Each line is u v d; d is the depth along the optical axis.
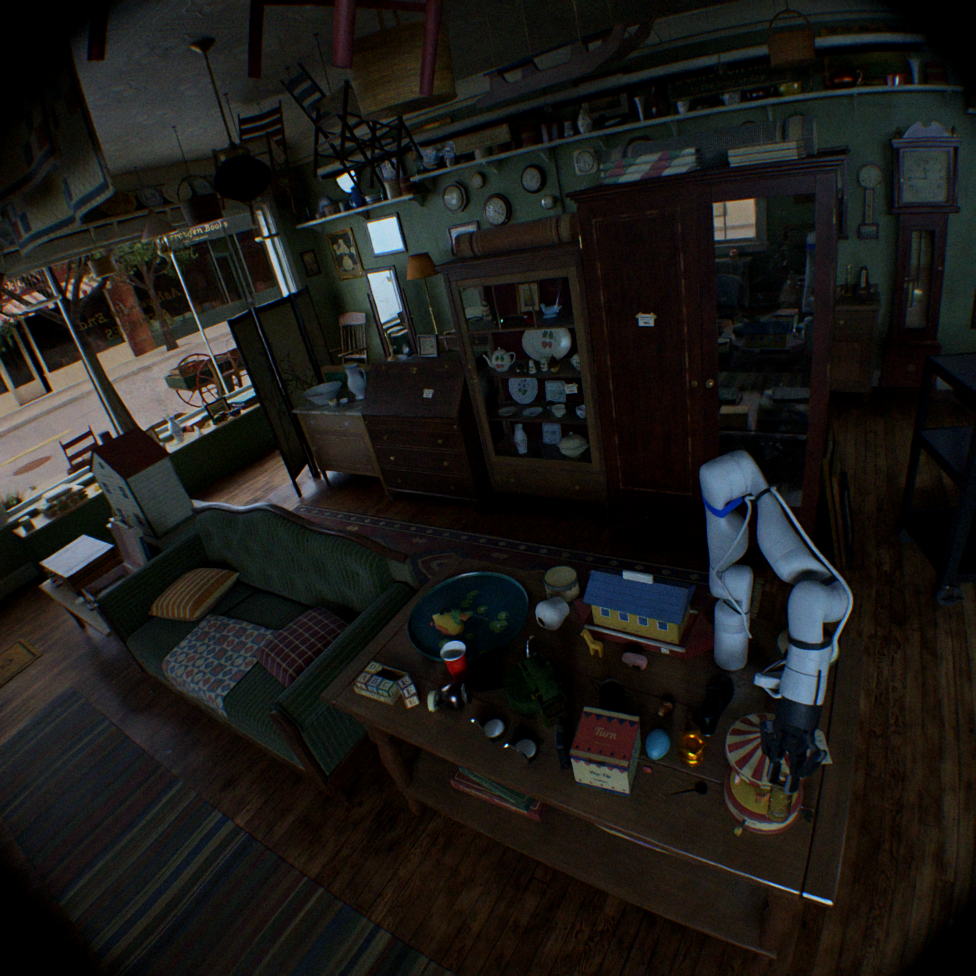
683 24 3.841
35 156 1.177
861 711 2.079
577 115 4.667
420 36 1.116
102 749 2.681
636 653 1.642
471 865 1.901
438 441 3.826
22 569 4.544
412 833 2.050
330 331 7.338
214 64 2.748
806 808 1.140
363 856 1.998
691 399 2.678
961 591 2.351
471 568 2.181
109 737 2.752
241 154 2.612
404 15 2.808
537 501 4.023
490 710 1.569
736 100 3.812
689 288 2.414
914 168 3.455
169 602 2.748
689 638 1.585
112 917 1.859
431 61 0.879
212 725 2.725
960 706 1.967
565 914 1.695
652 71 3.222
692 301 2.437
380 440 4.189
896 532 2.931
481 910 1.756
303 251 6.814
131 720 2.848
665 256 2.398
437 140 4.205
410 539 3.912
